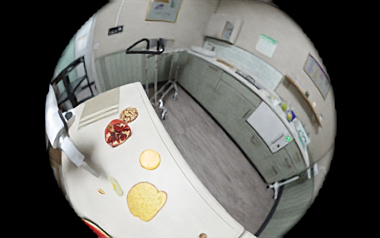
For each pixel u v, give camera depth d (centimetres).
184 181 26.2
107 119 31.4
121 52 81.7
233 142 134.2
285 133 59.5
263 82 101.2
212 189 83.5
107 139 21.7
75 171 10.0
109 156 22.9
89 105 30.3
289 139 55.8
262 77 99.5
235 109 107.9
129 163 24.5
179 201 21.2
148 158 26.6
